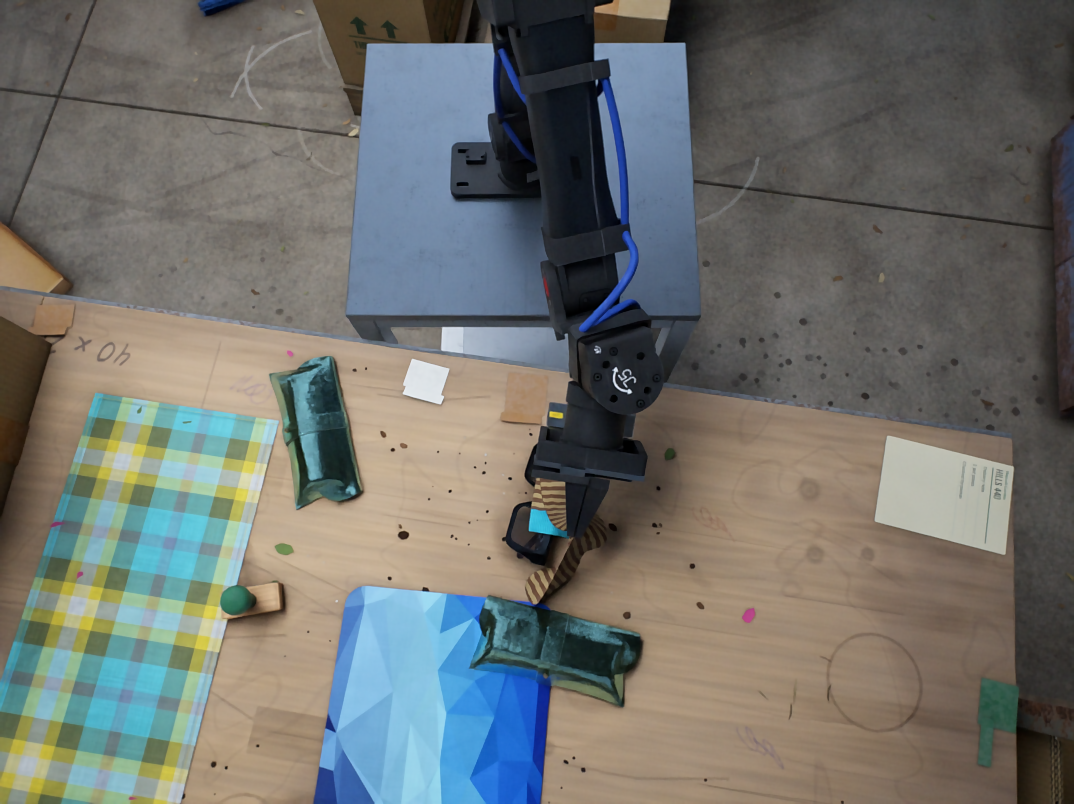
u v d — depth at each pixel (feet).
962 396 6.022
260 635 2.738
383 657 2.705
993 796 2.578
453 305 3.011
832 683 2.680
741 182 6.558
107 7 7.109
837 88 6.811
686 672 2.693
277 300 6.288
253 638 2.735
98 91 6.857
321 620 2.750
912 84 6.817
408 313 3.003
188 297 6.301
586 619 2.745
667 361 3.538
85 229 6.479
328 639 2.732
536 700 2.663
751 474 2.885
